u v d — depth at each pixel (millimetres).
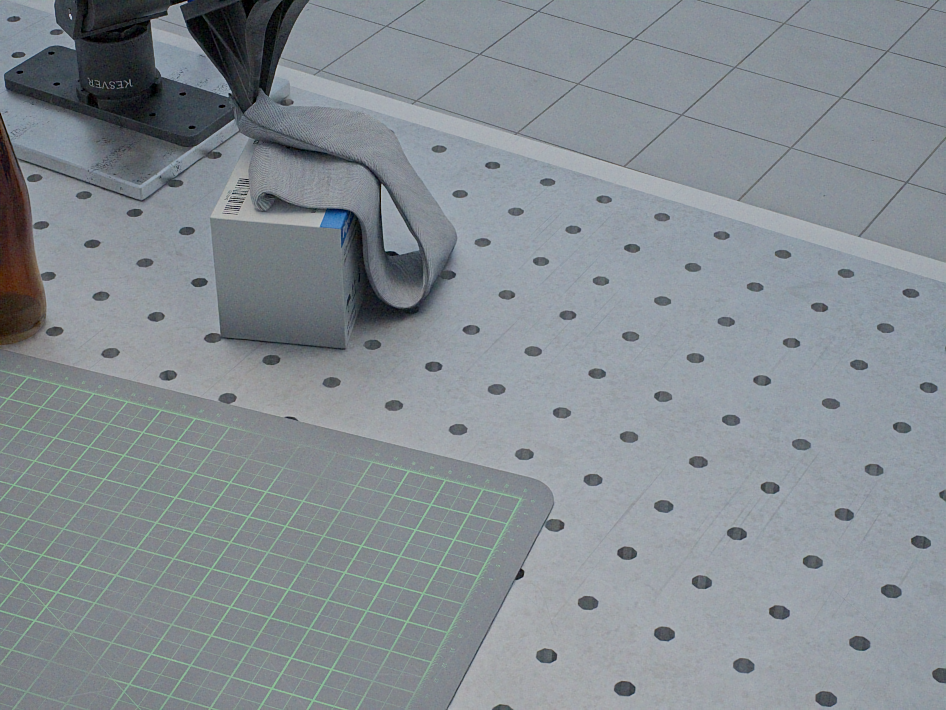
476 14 3542
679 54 3419
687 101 3282
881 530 1199
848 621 1135
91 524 1198
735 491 1229
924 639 1123
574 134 3191
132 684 1089
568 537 1193
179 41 1729
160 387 1315
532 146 1582
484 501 1217
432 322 1377
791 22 3520
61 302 1395
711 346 1355
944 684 1094
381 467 1244
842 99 3289
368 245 1329
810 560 1184
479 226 1479
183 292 1406
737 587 1158
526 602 1147
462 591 1151
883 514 1211
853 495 1226
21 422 1280
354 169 1335
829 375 1328
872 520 1207
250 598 1146
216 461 1248
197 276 1423
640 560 1177
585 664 1106
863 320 1380
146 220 1484
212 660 1105
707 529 1200
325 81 1670
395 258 1430
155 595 1148
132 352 1347
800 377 1326
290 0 1302
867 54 3421
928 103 3279
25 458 1250
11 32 1736
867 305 1395
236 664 1102
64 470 1240
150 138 1557
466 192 1520
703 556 1180
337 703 1078
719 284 1416
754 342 1358
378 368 1333
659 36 3474
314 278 1318
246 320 1348
